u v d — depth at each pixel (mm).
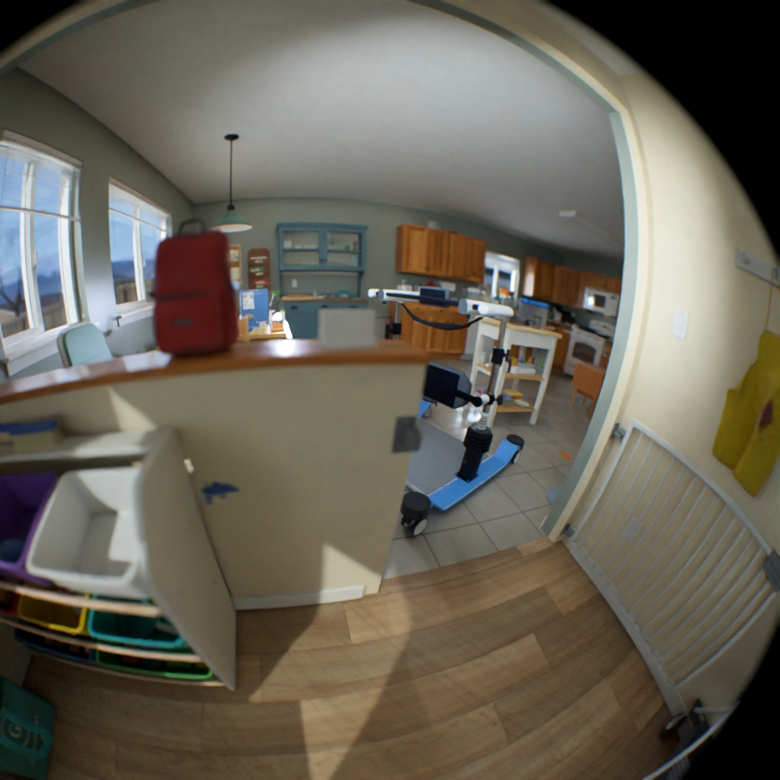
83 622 492
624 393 757
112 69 369
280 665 814
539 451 1958
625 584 727
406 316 3902
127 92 614
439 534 1322
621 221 1420
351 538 873
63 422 567
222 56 541
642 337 637
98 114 702
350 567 951
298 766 509
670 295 453
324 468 727
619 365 761
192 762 482
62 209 955
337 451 706
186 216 2965
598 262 3173
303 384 612
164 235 2545
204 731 583
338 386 624
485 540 1260
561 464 1789
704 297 293
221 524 780
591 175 998
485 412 1413
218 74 694
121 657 686
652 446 666
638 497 711
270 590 968
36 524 420
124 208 1511
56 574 359
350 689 736
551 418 2518
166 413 601
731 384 258
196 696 686
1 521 475
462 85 669
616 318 3177
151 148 1396
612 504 874
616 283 2781
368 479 763
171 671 706
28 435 489
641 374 691
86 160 871
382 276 4134
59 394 532
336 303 3889
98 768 360
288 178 2621
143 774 400
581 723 409
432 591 1052
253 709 670
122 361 603
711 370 344
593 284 3285
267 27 363
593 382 2393
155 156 1556
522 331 1895
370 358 579
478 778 390
